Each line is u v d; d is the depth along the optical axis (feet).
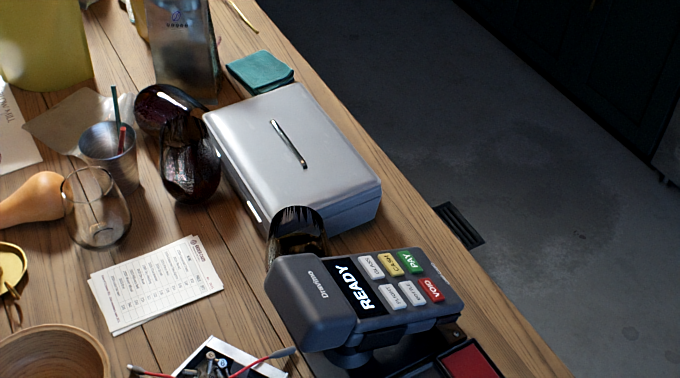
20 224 3.383
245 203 3.357
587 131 8.628
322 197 3.137
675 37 7.029
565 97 9.051
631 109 7.872
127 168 3.371
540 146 8.453
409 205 3.466
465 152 8.384
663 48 7.203
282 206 3.100
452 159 8.306
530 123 8.723
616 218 7.707
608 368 6.509
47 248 3.287
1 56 3.899
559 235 7.549
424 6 10.413
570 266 7.278
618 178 8.105
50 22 3.750
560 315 6.886
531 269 7.252
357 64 9.497
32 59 3.864
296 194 3.147
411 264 2.862
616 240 7.505
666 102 7.376
